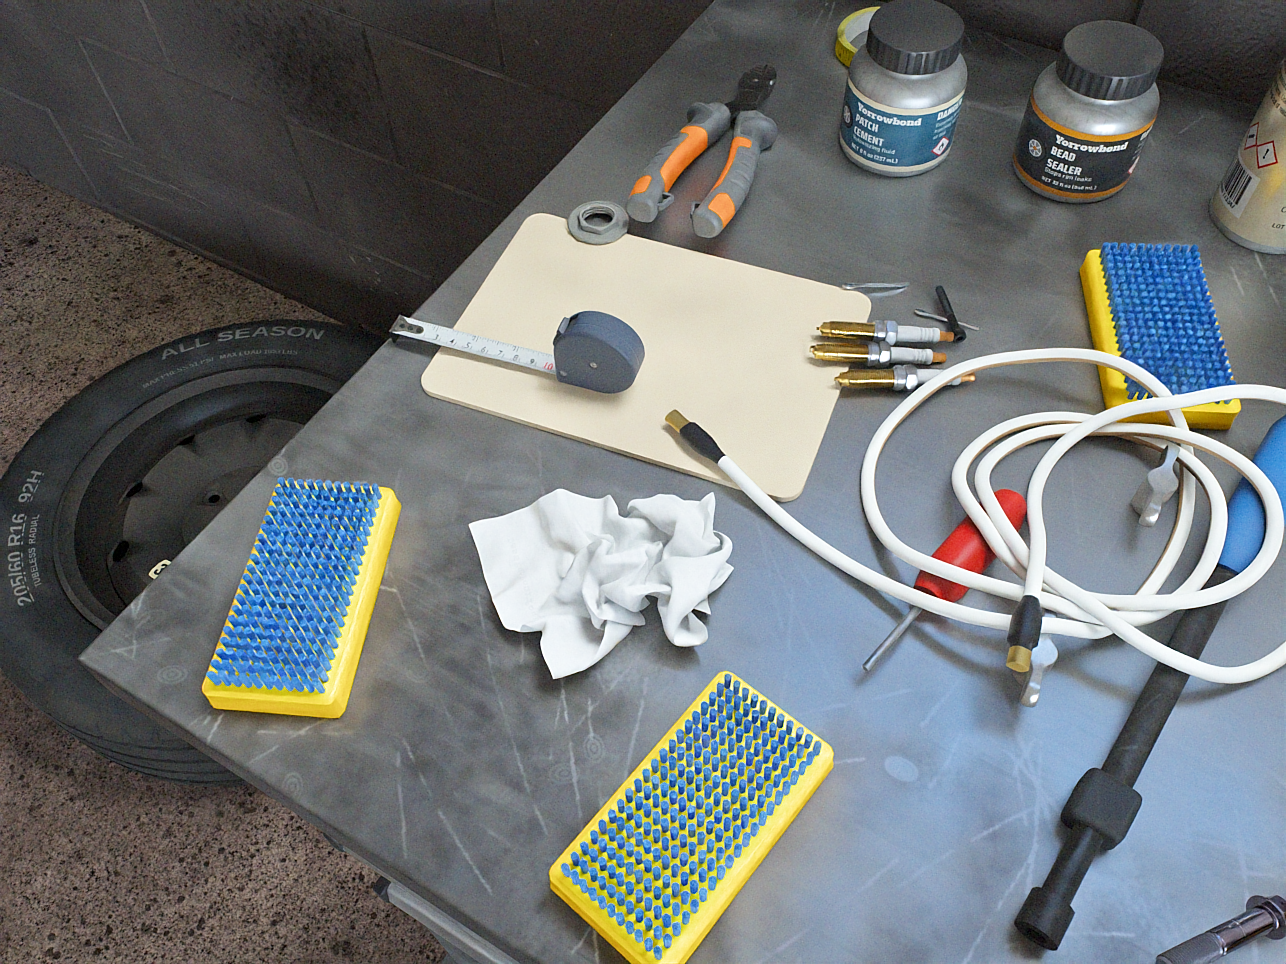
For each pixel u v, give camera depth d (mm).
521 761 489
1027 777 478
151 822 1350
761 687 506
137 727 1219
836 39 784
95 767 1393
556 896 455
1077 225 677
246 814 1351
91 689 1233
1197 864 455
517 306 646
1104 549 543
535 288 654
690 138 701
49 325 1844
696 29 810
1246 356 612
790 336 626
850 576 538
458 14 1147
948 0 851
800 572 540
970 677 506
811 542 543
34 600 1303
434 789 482
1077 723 491
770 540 552
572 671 497
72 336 1828
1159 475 539
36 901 1300
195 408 1516
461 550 554
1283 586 528
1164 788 474
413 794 481
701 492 570
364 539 533
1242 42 763
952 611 499
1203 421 578
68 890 1306
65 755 1404
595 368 588
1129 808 449
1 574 1324
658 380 610
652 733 494
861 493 562
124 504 1429
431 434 598
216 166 1657
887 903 449
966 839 463
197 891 1300
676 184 711
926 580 517
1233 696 497
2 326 1846
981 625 494
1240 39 762
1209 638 514
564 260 668
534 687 509
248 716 505
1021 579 535
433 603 536
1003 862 457
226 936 1270
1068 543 546
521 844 467
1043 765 481
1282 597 525
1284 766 478
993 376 610
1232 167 652
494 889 457
